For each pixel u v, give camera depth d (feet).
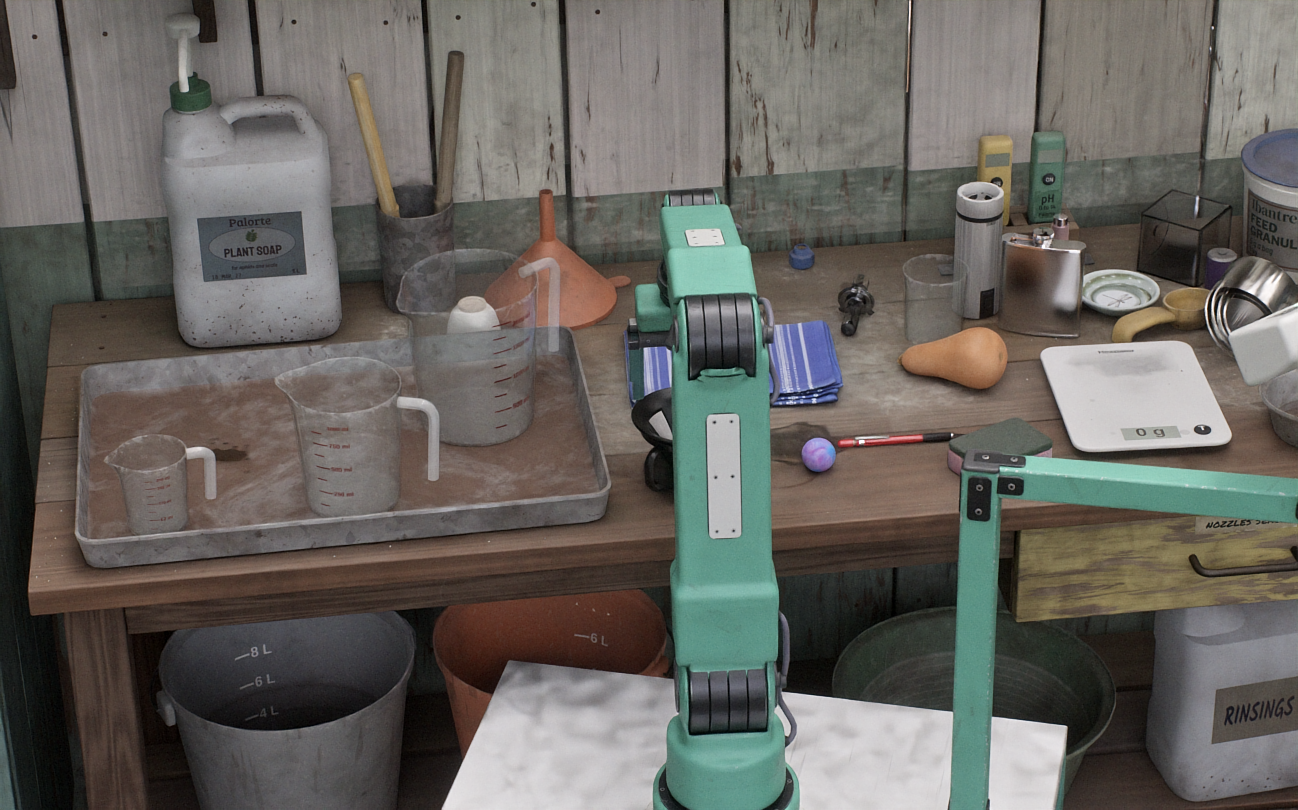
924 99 11.716
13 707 10.812
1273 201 11.432
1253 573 10.487
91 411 10.874
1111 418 10.637
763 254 11.880
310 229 11.088
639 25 11.408
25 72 11.197
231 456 10.599
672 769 9.149
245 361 11.017
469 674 11.960
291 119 11.211
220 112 11.006
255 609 10.230
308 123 11.053
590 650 12.107
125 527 10.230
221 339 11.257
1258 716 11.797
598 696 10.244
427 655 12.729
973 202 11.143
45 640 12.040
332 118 11.440
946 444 10.618
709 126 11.656
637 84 11.529
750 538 8.772
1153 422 10.608
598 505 10.170
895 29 11.552
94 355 11.274
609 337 11.324
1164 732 11.957
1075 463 8.357
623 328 11.382
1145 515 10.341
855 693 12.125
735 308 8.551
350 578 10.060
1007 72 11.704
